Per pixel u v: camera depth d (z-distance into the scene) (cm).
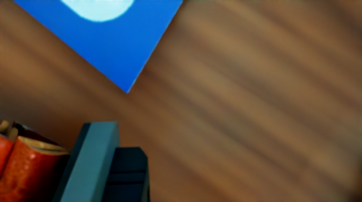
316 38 13.6
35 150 10.4
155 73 13.9
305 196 13.7
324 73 13.6
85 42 13.4
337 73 13.6
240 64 13.7
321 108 13.6
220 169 13.8
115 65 13.4
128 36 13.4
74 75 14.0
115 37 13.4
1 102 14.2
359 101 13.5
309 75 13.6
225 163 13.8
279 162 13.7
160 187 13.9
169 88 13.9
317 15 13.6
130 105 13.9
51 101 14.1
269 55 13.7
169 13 13.3
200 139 13.8
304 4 13.6
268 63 13.7
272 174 13.7
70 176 10.1
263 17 13.7
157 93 13.9
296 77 13.6
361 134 13.6
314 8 13.6
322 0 13.6
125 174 11.1
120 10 13.4
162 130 13.9
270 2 13.7
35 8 13.5
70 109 14.0
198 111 13.8
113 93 14.0
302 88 13.6
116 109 14.0
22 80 14.1
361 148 13.6
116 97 14.0
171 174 13.9
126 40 13.4
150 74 13.9
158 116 13.9
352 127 13.6
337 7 13.6
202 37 13.8
